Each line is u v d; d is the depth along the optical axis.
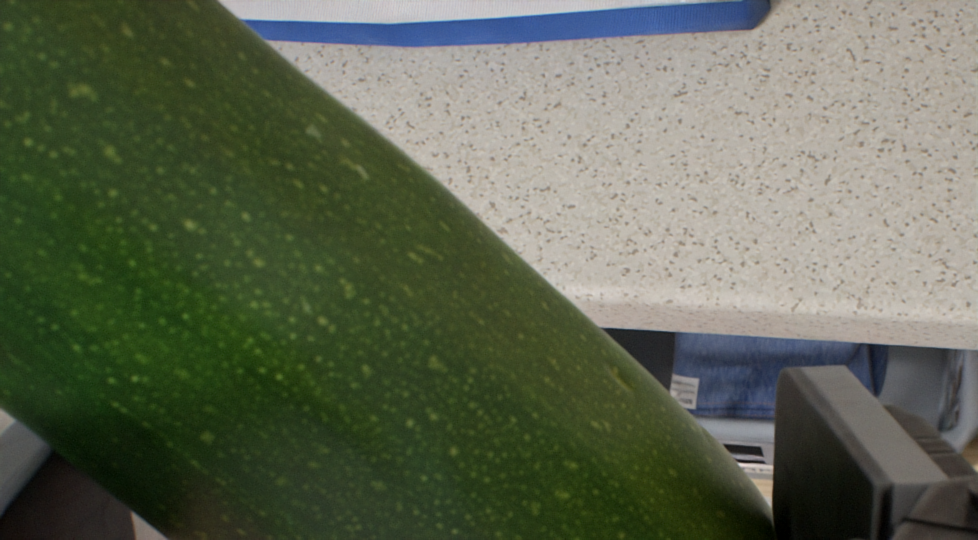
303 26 0.448
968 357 0.949
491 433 0.112
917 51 0.428
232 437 0.102
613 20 0.429
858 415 0.122
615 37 0.445
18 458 0.113
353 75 0.458
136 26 0.091
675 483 0.128
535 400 0.114
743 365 1.167
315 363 0.101
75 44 0.086
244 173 0.096
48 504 0.112
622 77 0.442
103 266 0.092
